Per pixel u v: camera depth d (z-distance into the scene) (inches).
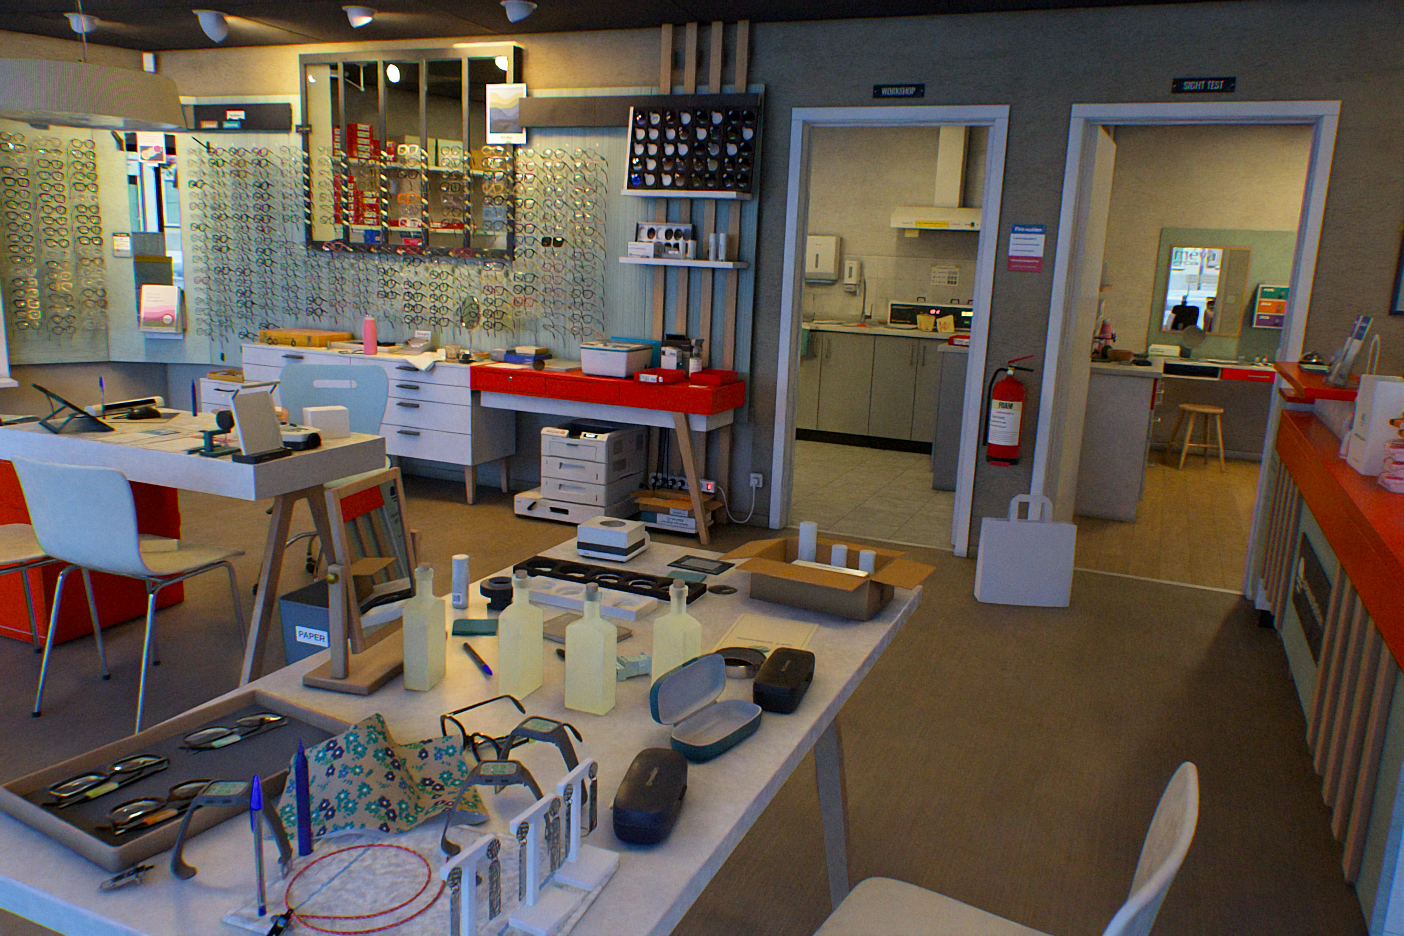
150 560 122.64
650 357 215.77
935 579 187.35
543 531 207.71
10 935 83.86
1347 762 85.98
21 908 42.65
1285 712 136.85
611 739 57.07
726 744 55.87
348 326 250.72
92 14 220.08
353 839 46.31
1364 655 84.92
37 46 247.29
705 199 208.32
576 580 82.26
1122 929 42.16
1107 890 96.15
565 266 224.44
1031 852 101.83
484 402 219.93
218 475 122.21
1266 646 160.75
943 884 96.01
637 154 209.54
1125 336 328.11
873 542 209.88
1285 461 148.92
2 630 143.65
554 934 40.52
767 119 203.17
